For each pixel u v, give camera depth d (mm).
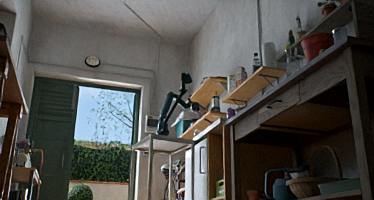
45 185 4846
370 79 1811
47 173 4896
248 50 3737
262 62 3294
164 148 3328
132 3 4840
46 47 5157
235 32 4104
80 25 5355
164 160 5202
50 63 5080
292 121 2129
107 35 5492
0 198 1647
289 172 2341
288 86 1907
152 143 2909
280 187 2075
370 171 1344
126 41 5560
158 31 5484
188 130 4421
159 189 5061
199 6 4876
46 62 5096
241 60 3876
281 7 3193
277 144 2619
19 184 4712
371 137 1391
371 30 1531
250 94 3467
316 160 2518
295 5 2978
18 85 1657
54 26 5281
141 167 5071
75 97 5279
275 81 3156
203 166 2933
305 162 2634
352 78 1467
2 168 1720
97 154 7739
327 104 1829
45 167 4910
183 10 4968
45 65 5080
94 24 5324
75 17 5168
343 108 1864
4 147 1764
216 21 4760
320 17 2643
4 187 1846
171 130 5364
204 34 5178
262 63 3292
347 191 1438
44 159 4935
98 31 5465
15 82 1626
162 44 5737
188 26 5339
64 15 5127
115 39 5514
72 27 5358
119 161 7794
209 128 2823
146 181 5037
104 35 5476
